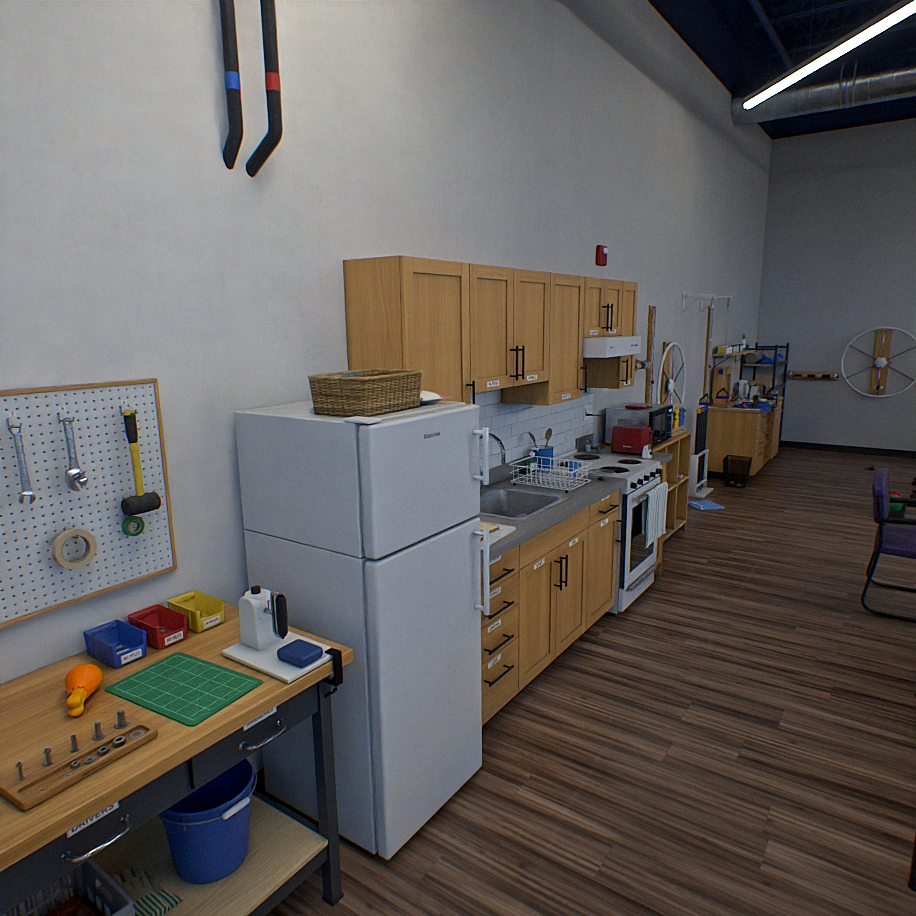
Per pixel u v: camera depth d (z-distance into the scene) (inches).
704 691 131.91
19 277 69.81
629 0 188.18
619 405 206.73
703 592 179.61
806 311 360.78
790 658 144.23
